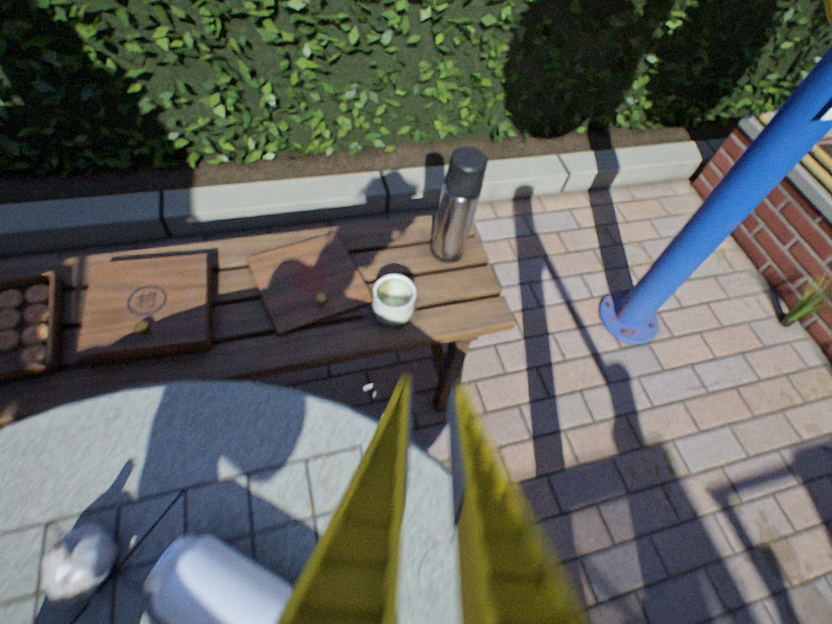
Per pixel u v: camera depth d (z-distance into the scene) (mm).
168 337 853
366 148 1779
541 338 1521
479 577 99
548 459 1309
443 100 1676
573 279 1672
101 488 488
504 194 1814
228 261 1008
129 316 866
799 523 1303
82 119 1390
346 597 93
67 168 1514
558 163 1851
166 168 1595
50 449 502
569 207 1871
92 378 839
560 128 1927
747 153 1064
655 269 1384
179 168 1603
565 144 1947
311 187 1613
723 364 1557
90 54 1265
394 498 117
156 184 1552
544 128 1923
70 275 943
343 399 1326
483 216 1784
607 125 1992
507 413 1367
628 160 1917
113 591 444
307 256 1027
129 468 502
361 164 1728
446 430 1316
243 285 981
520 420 1360
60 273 943
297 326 933
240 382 573
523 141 1923
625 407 1426
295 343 925
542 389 1423
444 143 1853
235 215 1537
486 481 127
